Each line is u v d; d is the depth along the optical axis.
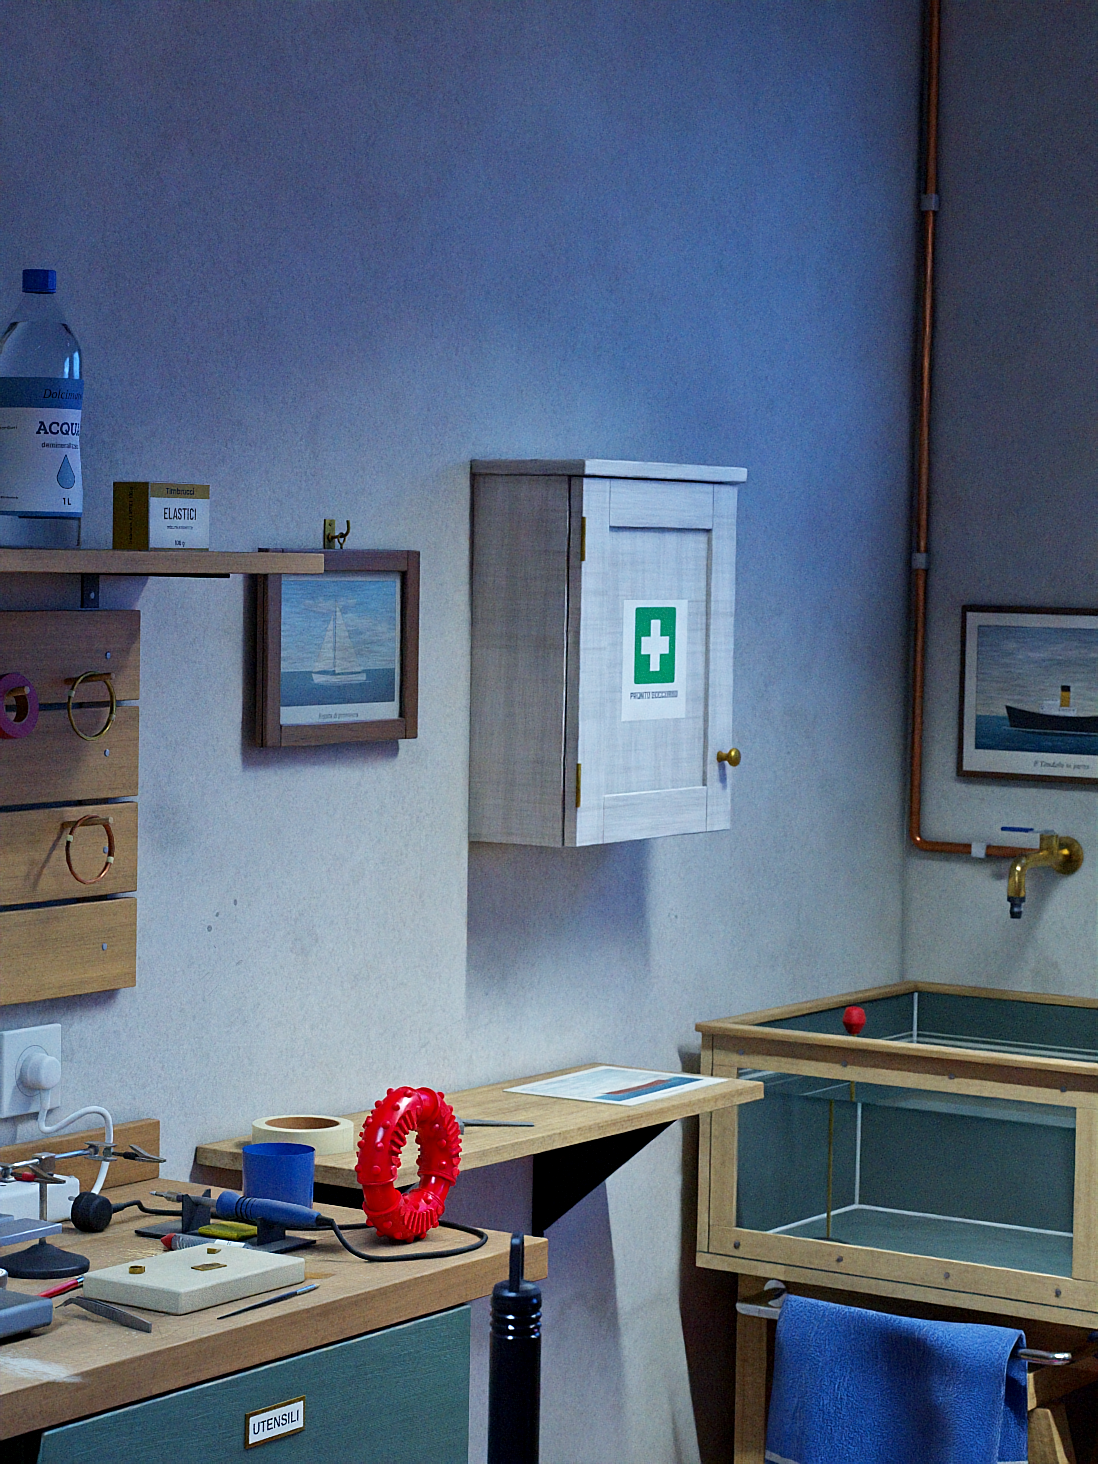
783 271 4.477
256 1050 3.636
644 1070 4.127
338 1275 3.036
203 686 3.536
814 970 4.631
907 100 4.737
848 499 4.650
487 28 3.901
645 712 3.979
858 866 4.720
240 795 3.594
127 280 3.409
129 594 3.433
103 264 3.379
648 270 4.206
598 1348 4.224
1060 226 4.663
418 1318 3.054
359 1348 2.976
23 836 3.291
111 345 3.394
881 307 4.702
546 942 4.087
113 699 3.339
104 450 3.392
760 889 4.501
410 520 3.821
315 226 3.655
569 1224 4.156
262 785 3.624
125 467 3.420
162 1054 3.508
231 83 3.529
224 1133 3.598
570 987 4.134
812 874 4.614
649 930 4.278
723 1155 4.312
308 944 3.702
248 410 3.576
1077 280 4.652
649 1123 3.845
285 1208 3.126
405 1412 3.037
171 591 3.487
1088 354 4.646
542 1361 4.121
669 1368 4.365
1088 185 4.638
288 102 3.608
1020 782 4.725
